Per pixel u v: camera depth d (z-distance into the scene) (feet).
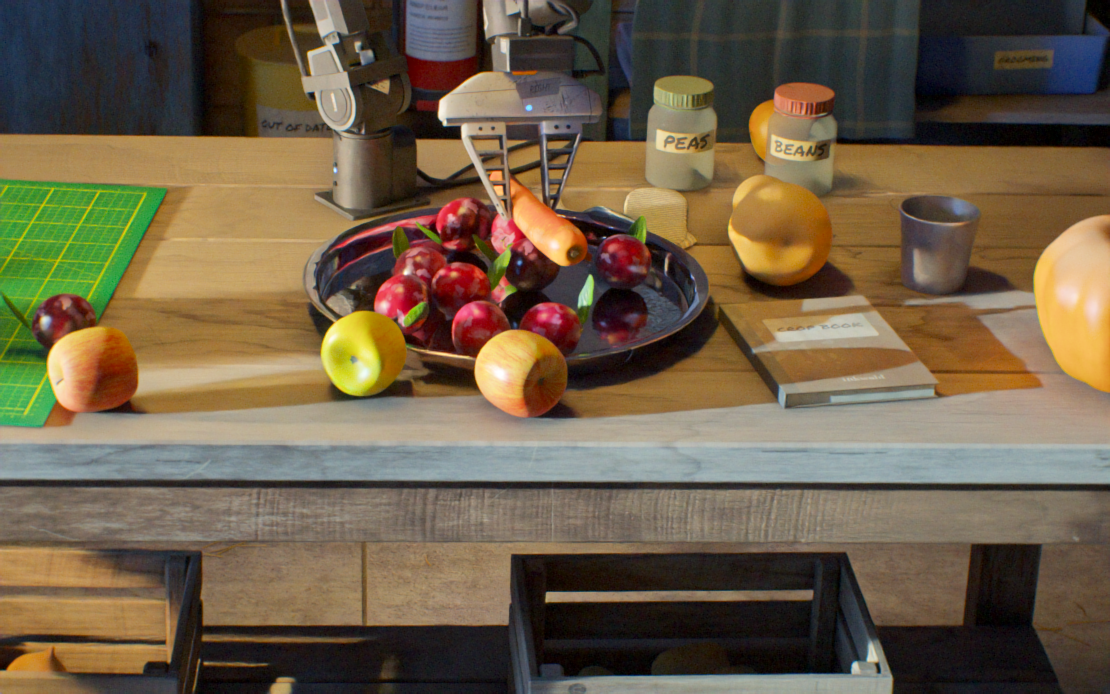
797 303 8.958
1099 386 8.474
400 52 17.433
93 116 16.497
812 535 8.526
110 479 8.049
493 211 9.509
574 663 10.334
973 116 16.434
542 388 8.183
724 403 8.366
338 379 8.245
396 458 8.067
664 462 8.123
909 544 13.106
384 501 8.393
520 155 10.305
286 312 8.885
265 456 8.040
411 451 8.060
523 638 9.607
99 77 16.401
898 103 15.941
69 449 7.995
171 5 16.247
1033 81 16.713
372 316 8.261
